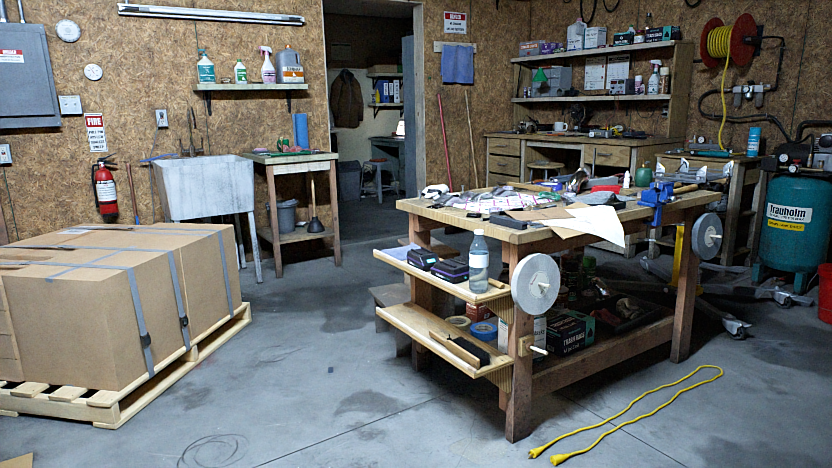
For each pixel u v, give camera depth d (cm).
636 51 432.8
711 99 388.2
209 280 263.7
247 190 346.0
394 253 215.5
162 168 316.5
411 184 543.3
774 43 348.8
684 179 288.5
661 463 177.7
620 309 244.1
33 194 332.1
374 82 701.1
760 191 360.2
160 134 364.5
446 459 182.1
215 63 374.8
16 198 327.8
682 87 393.8
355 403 217.3
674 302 315.5
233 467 180.5
